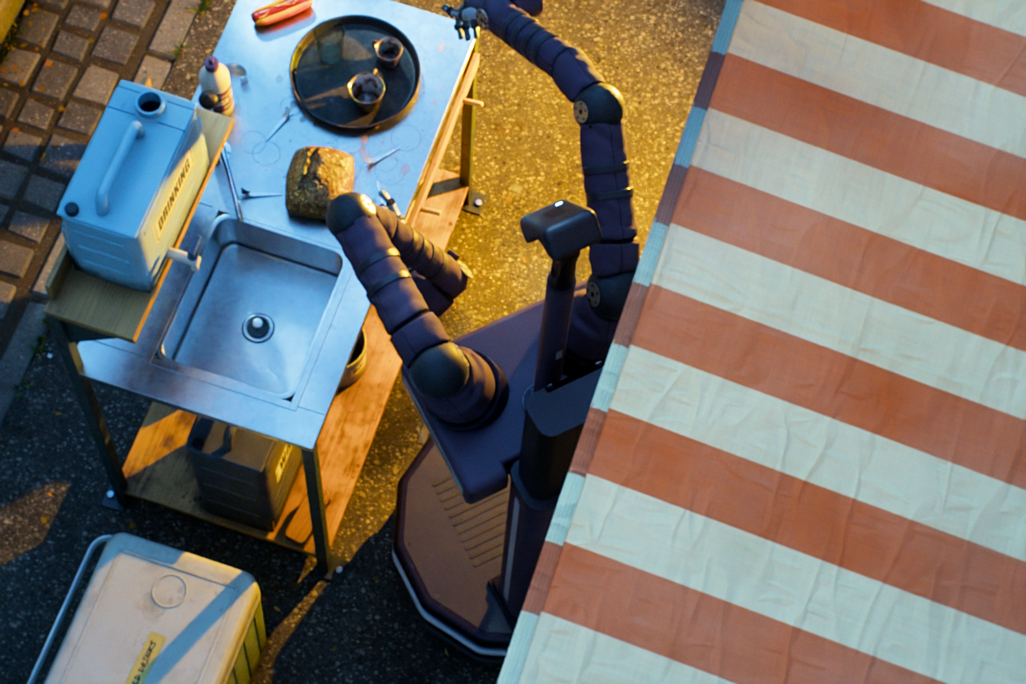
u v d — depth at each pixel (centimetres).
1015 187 295.0
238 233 445.6
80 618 439.8
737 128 292.5
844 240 287.8
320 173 435.2
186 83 547.3
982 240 291.0
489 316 521.2
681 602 262.6
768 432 274.2
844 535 269.8
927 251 289.0
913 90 299.2
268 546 492.2
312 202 435.5
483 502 472.2
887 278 286.4
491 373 396.5
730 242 284.9
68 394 507.2
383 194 427.8
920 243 289.3
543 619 259.2
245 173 444.9
